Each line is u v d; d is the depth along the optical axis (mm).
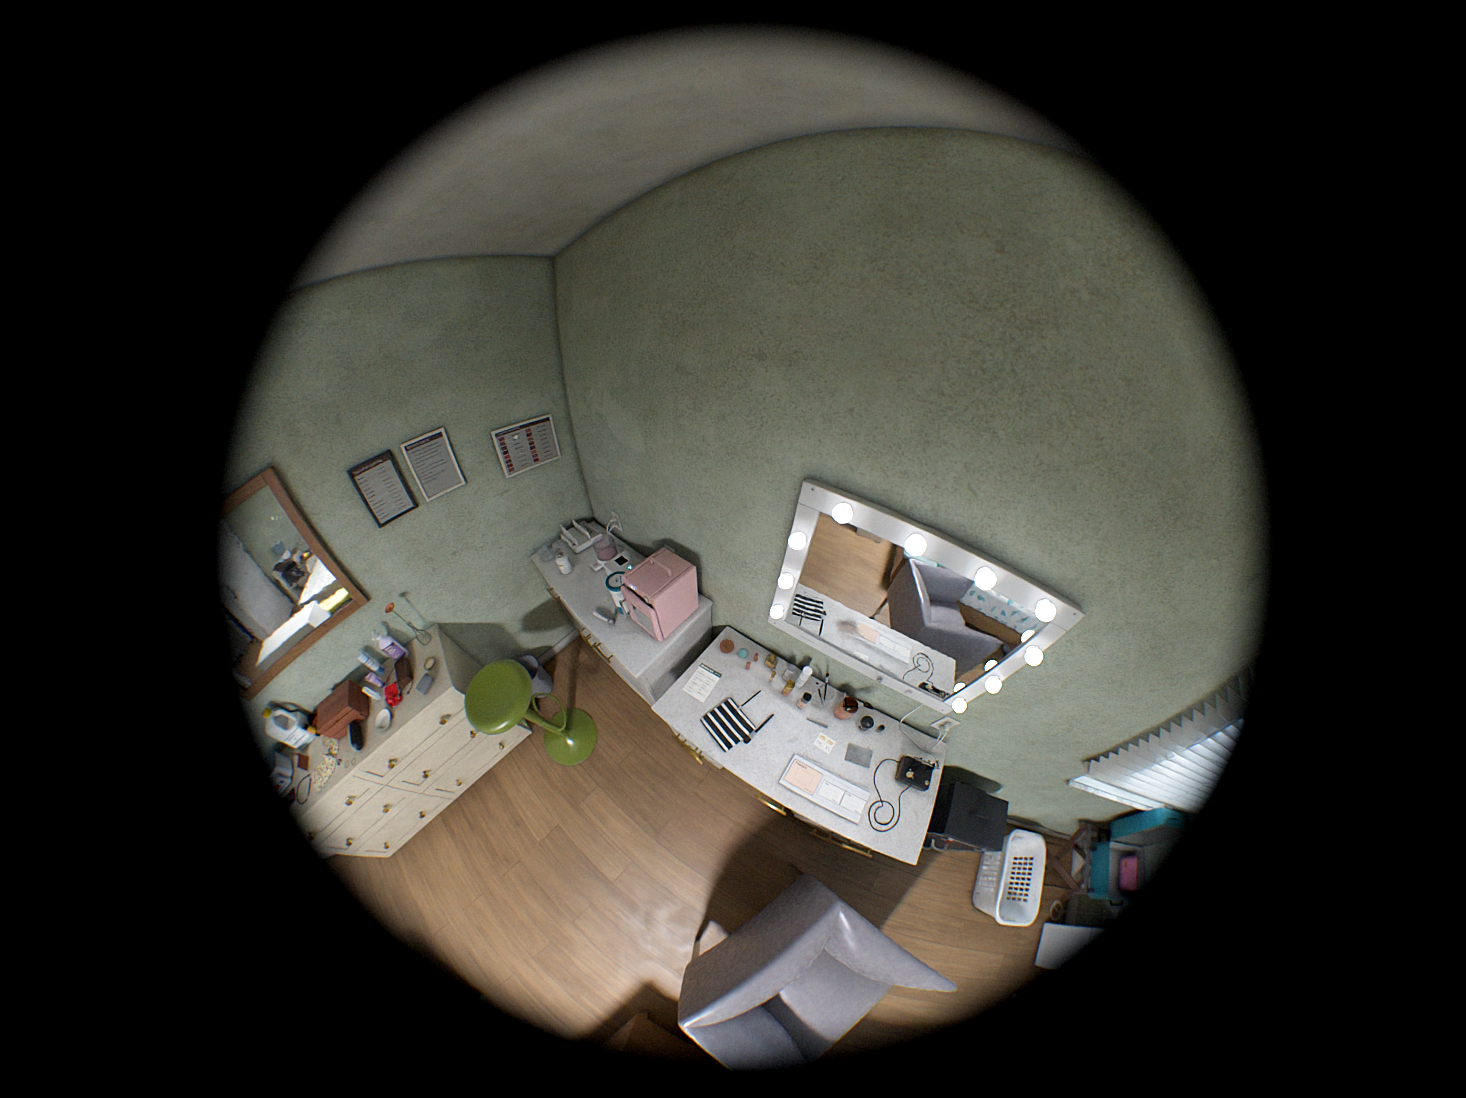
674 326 599
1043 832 617
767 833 986
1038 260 145
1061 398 241
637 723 1427
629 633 1016
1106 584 284
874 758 775
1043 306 185
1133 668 251
